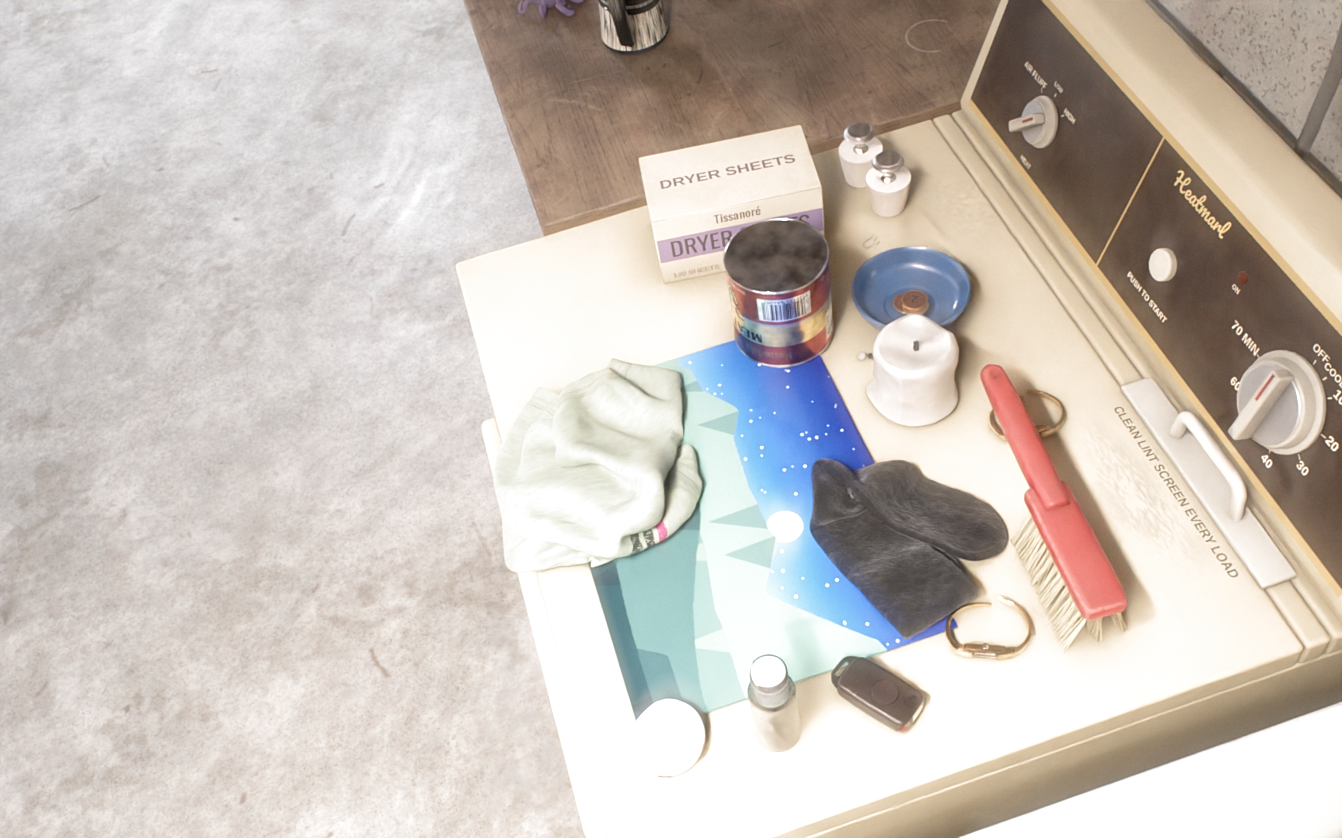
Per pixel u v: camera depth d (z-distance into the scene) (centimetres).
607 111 153.2
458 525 224.4
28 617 224.1
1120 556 100.5
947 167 131.2
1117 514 102.9
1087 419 109.1
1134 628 96.5
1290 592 96.7
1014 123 121.9
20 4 356.9
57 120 318.9
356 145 296.5
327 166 293.0
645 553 106.0
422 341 253.9
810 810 91.0
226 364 257.0
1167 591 98.1
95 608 223.4
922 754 92.5
